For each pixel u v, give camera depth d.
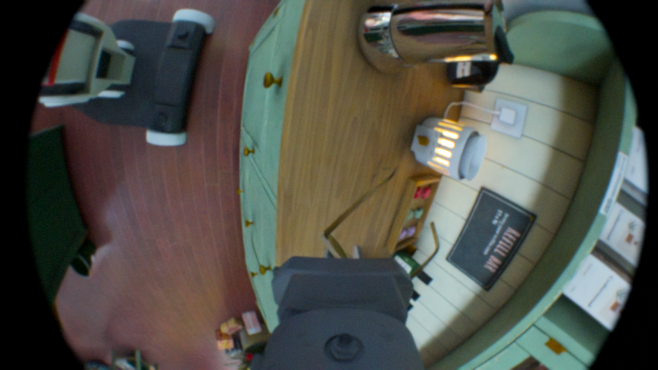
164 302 1.011
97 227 0.581
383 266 0.147
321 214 0.327
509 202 0.351
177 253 0.977
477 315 0.403
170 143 0.623
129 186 0.677
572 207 0.198
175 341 1.185
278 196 0.281
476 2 0.098
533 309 0.159
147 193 0.757
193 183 0.904
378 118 0.305
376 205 0.400
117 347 0.737
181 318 1.150
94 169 0.508
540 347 0.125
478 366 0.212
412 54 0.188
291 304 0.104
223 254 1.180
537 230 0.291
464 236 0.458
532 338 0.144
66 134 0.324
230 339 1.410
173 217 0.894
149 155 0.704
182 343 1.245
